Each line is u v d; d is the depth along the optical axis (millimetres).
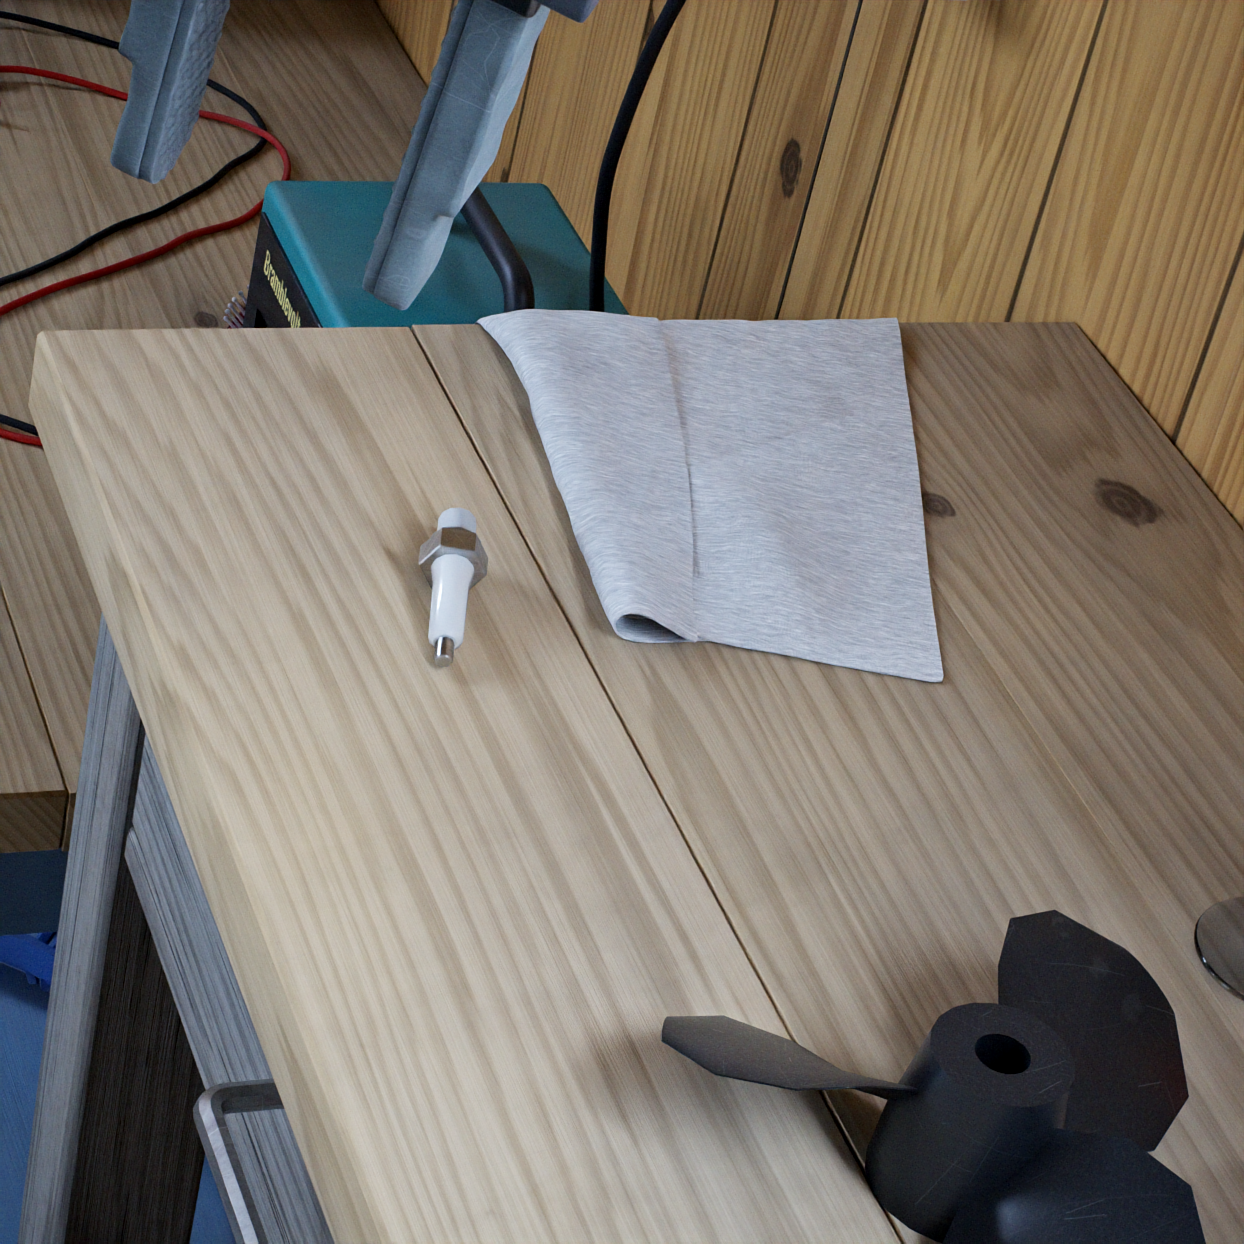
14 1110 1893
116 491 1139
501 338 1262
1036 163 1410
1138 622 1205
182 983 1192
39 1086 1401
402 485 1178
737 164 1688
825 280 1601
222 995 1142
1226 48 1272
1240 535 1270
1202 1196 961
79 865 1314
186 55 728
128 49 729
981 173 1455
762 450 1245
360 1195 898
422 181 723
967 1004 932
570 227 1635
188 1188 1391
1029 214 1418
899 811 1083
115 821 1256
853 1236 919
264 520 1143
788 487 1227
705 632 1138
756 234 1670
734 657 1134
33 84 2005
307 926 977
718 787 1073
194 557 1117
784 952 1013
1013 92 1426
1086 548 1239
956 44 1470
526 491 1191
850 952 1019
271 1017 969
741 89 1679
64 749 1498
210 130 2003
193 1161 1382
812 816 1071
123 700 1236
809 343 1317
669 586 1147
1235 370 1277
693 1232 908
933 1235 923
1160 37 1315
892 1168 926
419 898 998
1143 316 1337
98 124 1980
